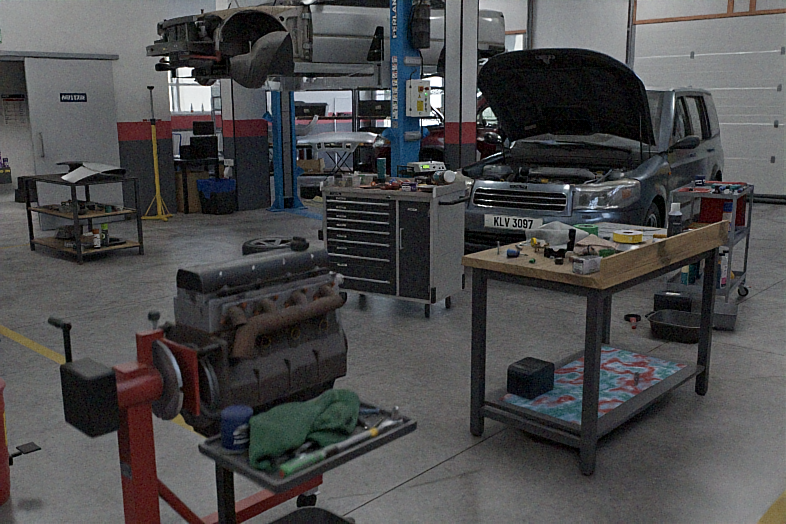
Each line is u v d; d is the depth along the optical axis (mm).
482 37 9789
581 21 14096
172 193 10819
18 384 4333
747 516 2898
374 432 1794
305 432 1722
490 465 3321
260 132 11191
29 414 3913
